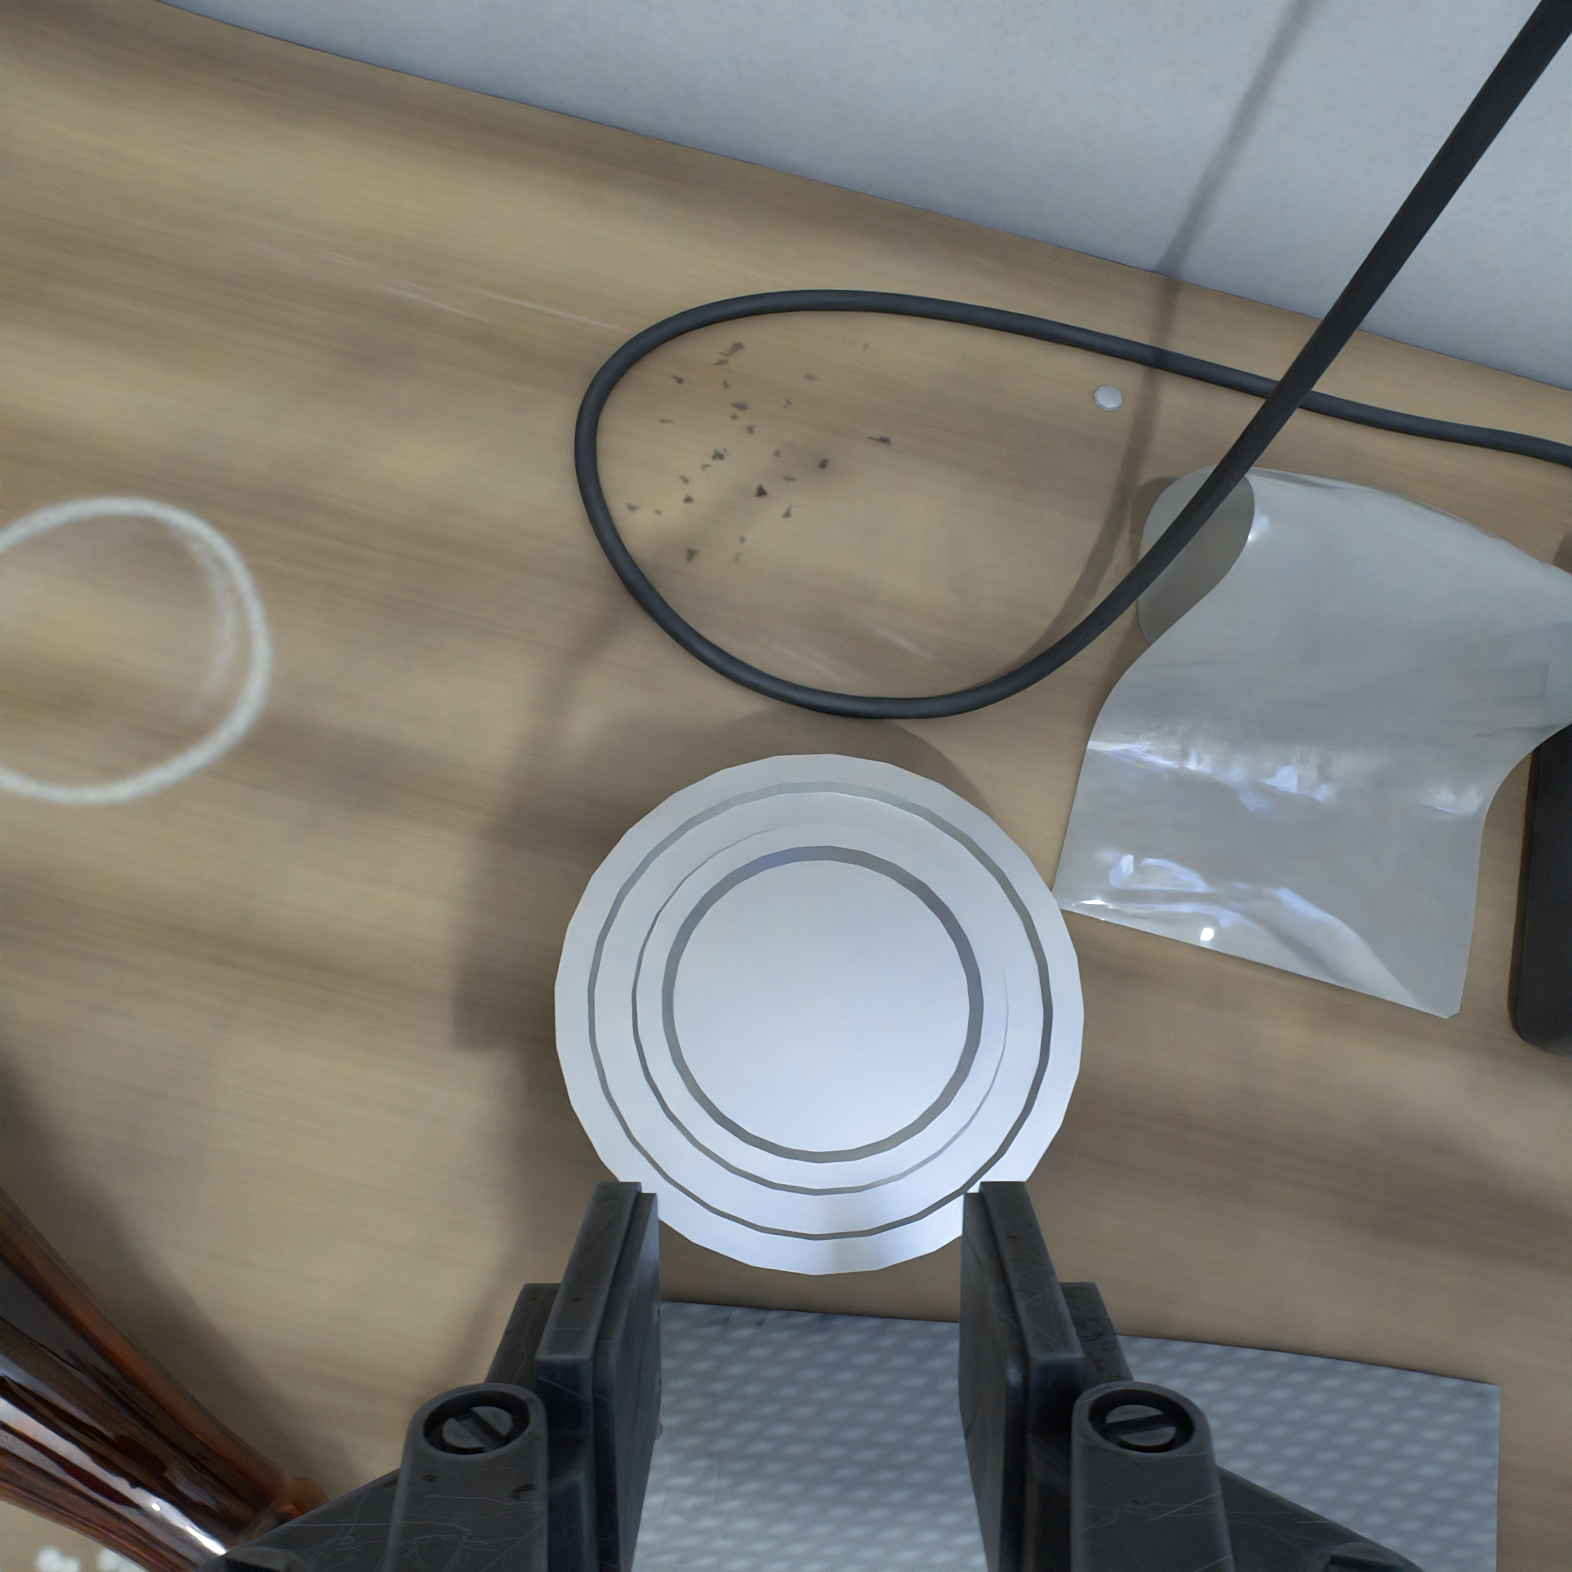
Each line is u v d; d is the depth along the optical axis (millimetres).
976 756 333
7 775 308
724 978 228
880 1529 280
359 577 330
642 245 363
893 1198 222
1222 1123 315
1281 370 373
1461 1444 296
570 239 362
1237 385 366
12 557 322
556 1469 123
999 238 375
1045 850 328
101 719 314
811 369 358
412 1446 117
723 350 357
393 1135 296
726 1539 277
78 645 318
